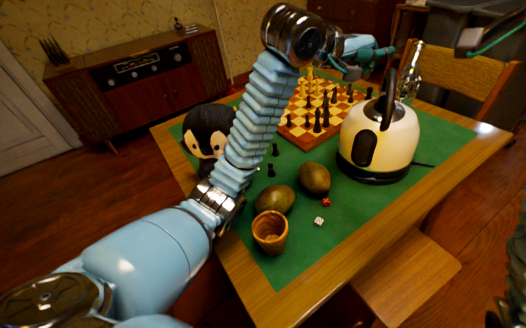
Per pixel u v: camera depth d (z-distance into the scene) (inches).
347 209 21.90
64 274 9.06
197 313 27.57
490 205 52.04
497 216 50.03
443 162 24.64
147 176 72.71
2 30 64.65
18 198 72.51
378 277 28.03
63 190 72.69
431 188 22.49
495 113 51.30
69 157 85.31
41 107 77.53
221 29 95.78
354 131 21.75
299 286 17.62
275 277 18.27
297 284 17.74
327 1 97.67
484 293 40.41
